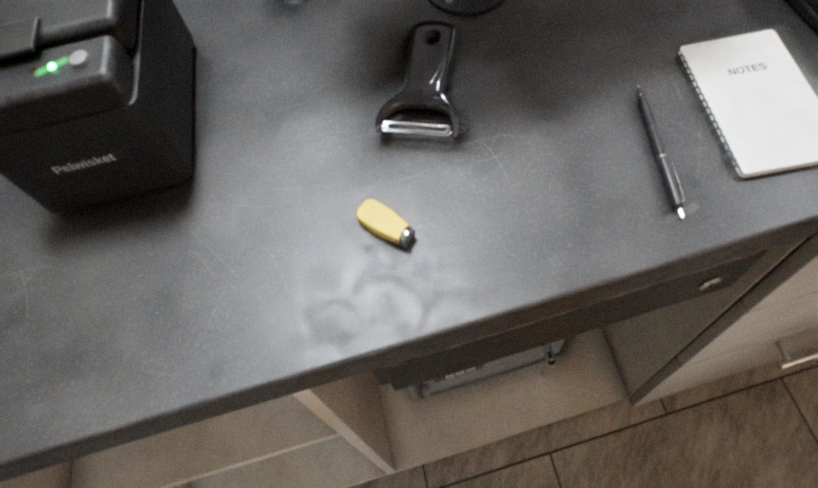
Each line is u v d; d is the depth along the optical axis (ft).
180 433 2.611
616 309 1.648
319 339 1.383
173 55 1.677
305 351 1.372
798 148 1.494
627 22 1.802
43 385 1.389
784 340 3.075
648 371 3.278
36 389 1.386
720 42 1.697
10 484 2.210
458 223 1.504
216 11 2.007
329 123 1.709
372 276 1.452
